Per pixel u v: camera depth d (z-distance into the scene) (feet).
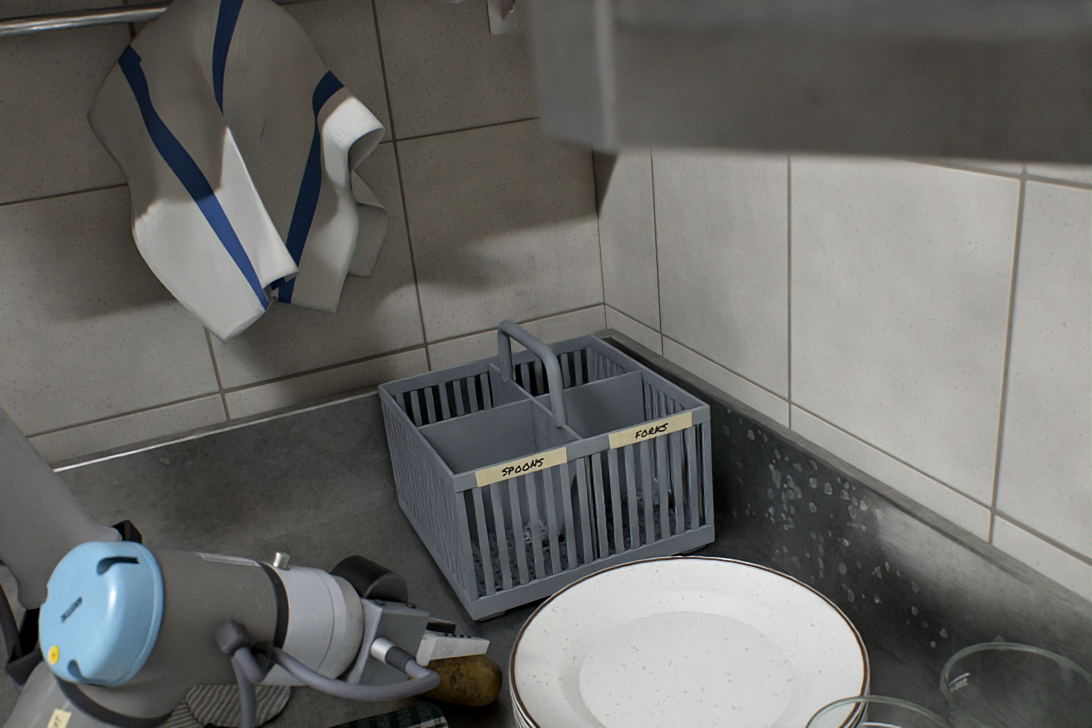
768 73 0.505
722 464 2.796
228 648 1.476
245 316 2.644
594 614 2.314
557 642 2.224
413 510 2.929
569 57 0.503
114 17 2.392
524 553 2.509
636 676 2.144
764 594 2.299
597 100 0.485
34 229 2.669
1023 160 0.590
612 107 0.479
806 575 2.524
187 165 2.526
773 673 2.105
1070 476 1.743
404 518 3.106
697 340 2.873
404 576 2.795
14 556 1.740
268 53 2.566
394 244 3.064
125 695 1.461
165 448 2.865
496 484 2.411
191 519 2.965
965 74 0.553
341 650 1.725
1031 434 1.802
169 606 1.433
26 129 2.585
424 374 3.017
